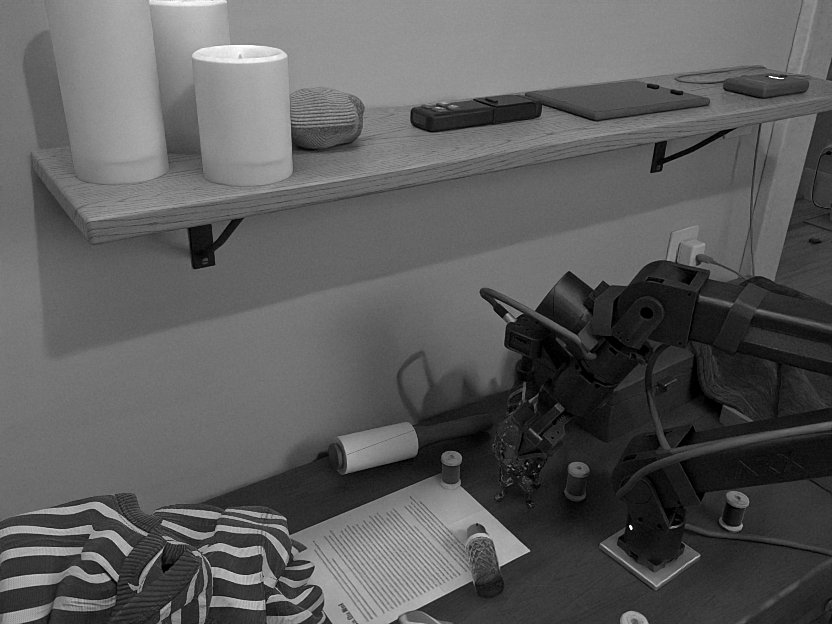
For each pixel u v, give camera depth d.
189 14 0.665
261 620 0.645
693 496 0.795
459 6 0.914
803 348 0.690
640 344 0.756
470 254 1.079
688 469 0.794
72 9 0.574
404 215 0.989
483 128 0.834
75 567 0.601
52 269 0.772
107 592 0.599
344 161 0.710
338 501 0.958
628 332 0.757
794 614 0.956
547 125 0.853
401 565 0.867
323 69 0.849
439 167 0.725
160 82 0.693
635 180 1.214
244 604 0.652
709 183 1.325
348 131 0.732
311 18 0.819
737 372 1.170
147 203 0.596
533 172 1.085
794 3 1.262
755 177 1.395
